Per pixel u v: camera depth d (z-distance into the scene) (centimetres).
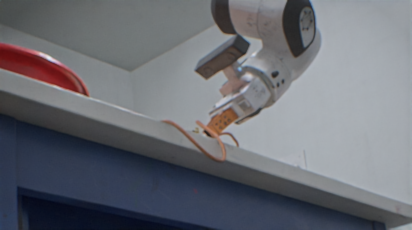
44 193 100.6
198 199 121.8
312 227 143.1
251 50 455.0
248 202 130.9
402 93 382.5
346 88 405.6
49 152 102.4
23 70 117.5
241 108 131.1
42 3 439.6
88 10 450.9
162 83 503.8
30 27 462.6
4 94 93.0
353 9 409.5
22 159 98.9
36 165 100.3
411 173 373.1
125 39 485.9
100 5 447.0
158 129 110.7
